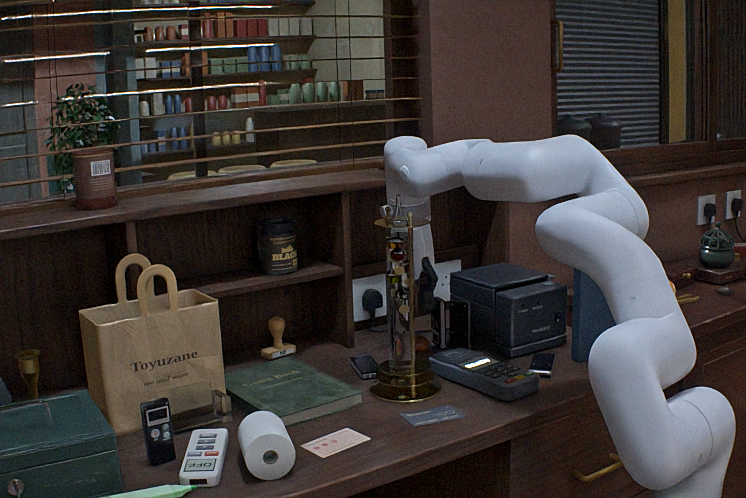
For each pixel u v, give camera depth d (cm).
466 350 150.9
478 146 125.2
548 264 212.1
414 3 182.5
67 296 143.6
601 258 103.0
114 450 106.0
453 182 138.7
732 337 195.6
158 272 125.0
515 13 192.2
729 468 208.7
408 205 145.8
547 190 114.8
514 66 194.7
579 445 139.6
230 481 110.8
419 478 152.2
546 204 208.1
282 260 155.4
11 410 104.2
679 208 240.5
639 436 94.1
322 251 165.8
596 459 143.1
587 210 108.1
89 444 104.0
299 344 166.9
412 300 134.7
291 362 150.1
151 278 135.2
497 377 137.3
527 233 206.0
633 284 101.5
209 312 131.2
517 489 132.6
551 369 144.3
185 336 129.4
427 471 149.7
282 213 165.5
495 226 183.2
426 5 179.1
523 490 133.5
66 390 143.9
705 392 100.3
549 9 198.1
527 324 154.3
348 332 162.6
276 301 168.1
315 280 169.9
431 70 181.5
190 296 140.1
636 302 101.3
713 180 248.8
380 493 164.7
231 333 163.6
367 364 150.3
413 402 135.9
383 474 115.1
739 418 206.6
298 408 129.5
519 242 204.9
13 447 100.4
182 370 130.0
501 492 133.5
